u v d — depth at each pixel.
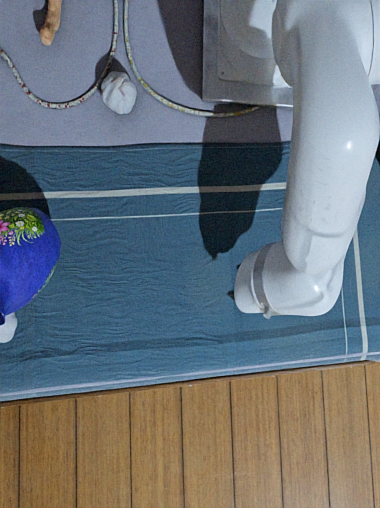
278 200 0.824
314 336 0.808
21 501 1.091
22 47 0.763
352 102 0.411
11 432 1.103
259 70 0.788
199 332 0.770
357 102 0.413
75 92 0.773
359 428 1.277
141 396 1.171
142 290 0.759
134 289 0.757
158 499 1.152
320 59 0.419
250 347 0.783
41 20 0.774
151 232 0.773
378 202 0.863
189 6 0.832
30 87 0.759
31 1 0.774
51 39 0.745
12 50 0.759
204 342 0.769
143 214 0.773
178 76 0.814
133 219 0.769
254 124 0.832
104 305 0.744
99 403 1.149
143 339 0.751
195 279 0.779
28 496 1.095
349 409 1.277
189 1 0.834
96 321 0.739
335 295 0.612
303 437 1.243
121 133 0.782
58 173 0.753
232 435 1.206
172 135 0.799
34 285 0.647
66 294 0.735
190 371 0.763
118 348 0.741
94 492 1.125
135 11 0.811
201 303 0.776
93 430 1.140
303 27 0.435
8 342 0.710
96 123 0.775
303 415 1.250
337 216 0.476
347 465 1.259
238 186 0.812
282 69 0.473
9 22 0.763
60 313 0.729
